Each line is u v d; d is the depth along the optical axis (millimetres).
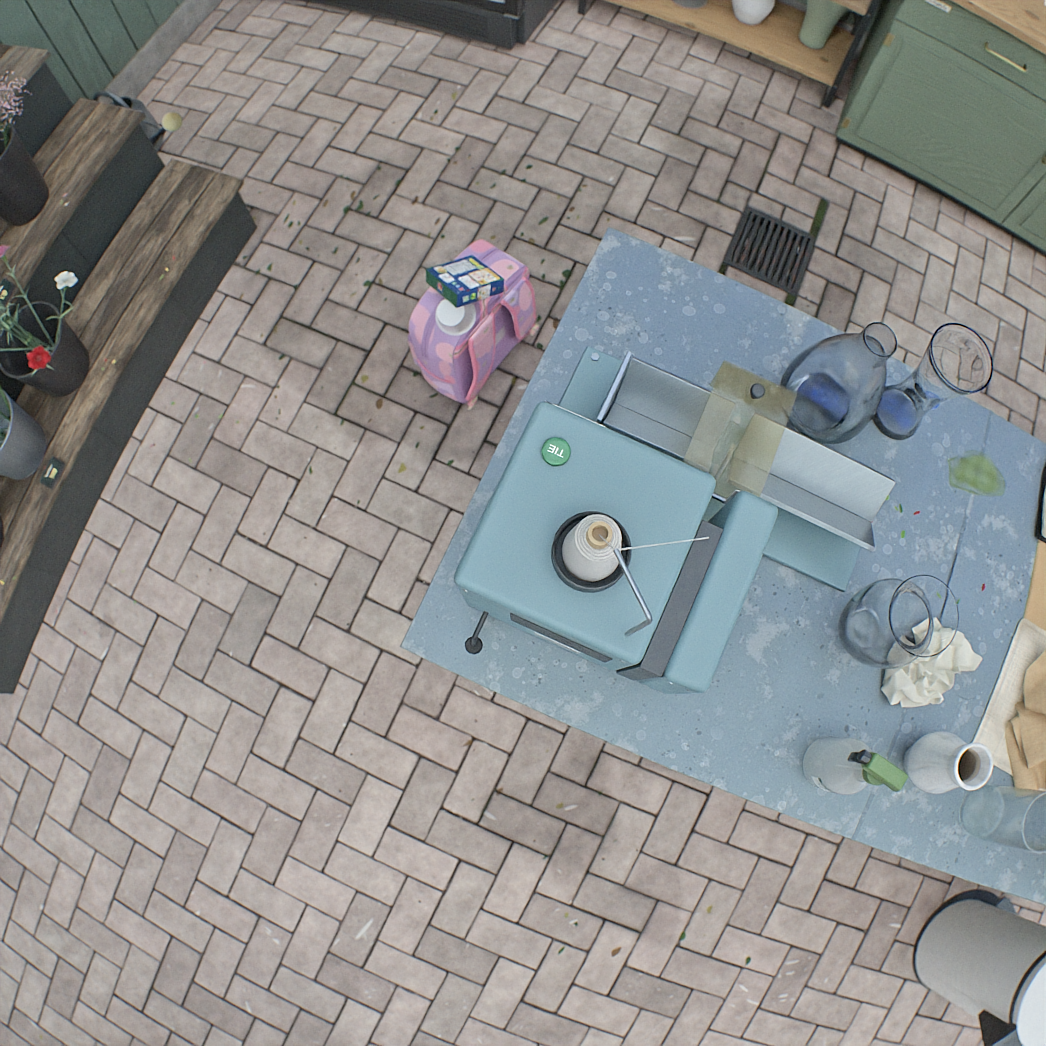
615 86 2503
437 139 2443
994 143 2001
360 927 1914
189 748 2012
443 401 2235
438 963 1894
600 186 2402
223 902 1917
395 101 2482
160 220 2085
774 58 2401
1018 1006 1319
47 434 1937
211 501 2166
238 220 2237
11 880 1897
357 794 2001
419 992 1873
